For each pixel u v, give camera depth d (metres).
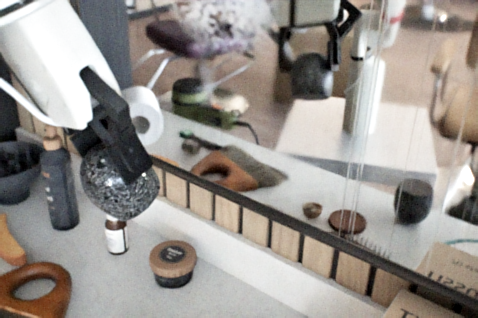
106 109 0.417
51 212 0.834
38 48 0.390
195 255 0.746
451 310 0.572
